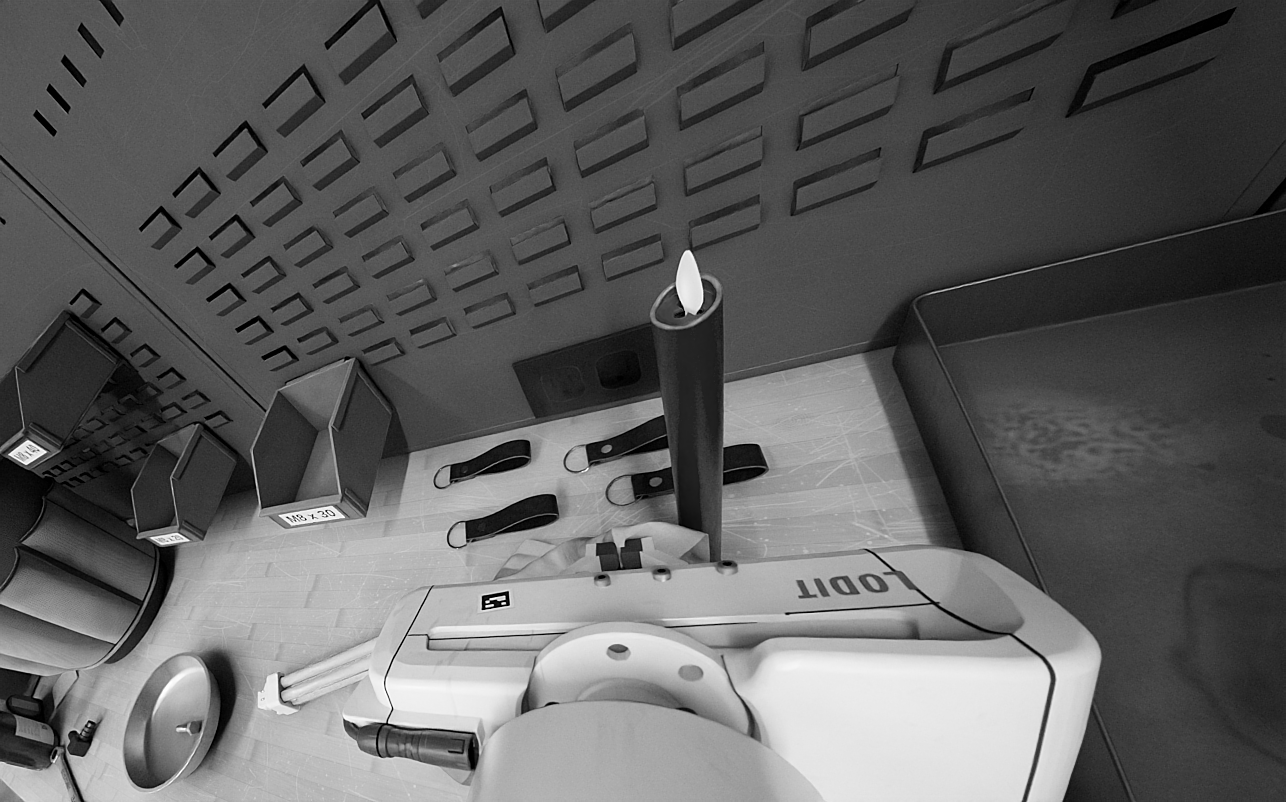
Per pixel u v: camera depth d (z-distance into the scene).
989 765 0.086
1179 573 0.175
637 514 0.344
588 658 0.131
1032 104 0.180
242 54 0.243
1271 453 0.174
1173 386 0.202
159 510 0.625
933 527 0.235
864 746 0.097
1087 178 0.197
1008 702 0.081
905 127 0.201
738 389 0.344
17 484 0.553
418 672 0.163
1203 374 0.197
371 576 0.475
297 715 0.436
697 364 0.156
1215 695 0.156
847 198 0.231
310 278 0.364
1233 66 0.158
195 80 0.258
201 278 0.387
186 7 0.229
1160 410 0.201
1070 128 0.185
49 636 0.563
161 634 0.654
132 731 0.518
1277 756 0.143
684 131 0.227
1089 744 0.150
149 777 0.478
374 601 0.455
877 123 0.203
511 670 0.146
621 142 0.234
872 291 0.266
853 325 0.287
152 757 0.504
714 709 0.119
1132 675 0.171
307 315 0.398
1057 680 0.077
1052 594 0.195
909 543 0.238
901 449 0.262
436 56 0.226
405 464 0.534
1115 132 0.182
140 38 0.245
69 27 0.246
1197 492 0.182
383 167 0.280
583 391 0.391
